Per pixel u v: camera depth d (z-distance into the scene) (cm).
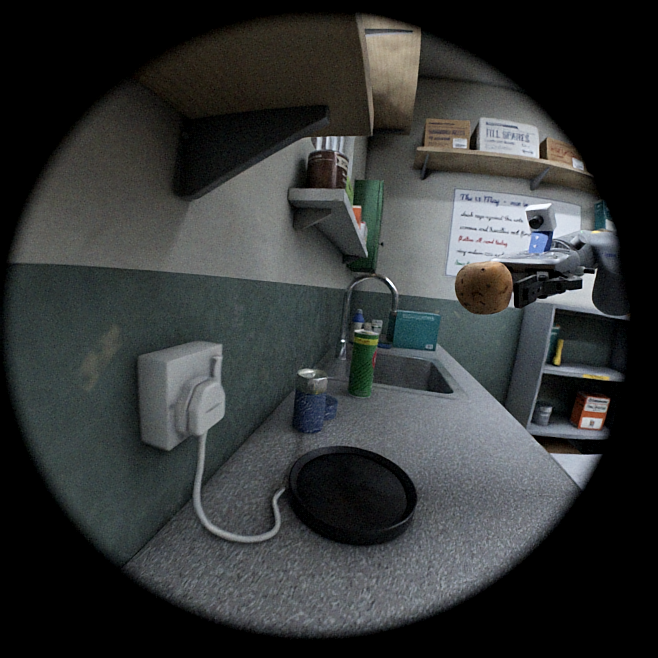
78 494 18.2
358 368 73.2
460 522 33.0
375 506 33.8
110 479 21.6
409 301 188.0
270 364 56.9
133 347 23.4
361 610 21.3
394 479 39.5
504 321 174.4
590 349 161.3
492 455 49.6
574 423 152.6
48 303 15.7
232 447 44.5
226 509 32.7
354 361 74.0
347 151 127.2
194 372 26.7
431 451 50.5
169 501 29.7
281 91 20.4
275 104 22.2
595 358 160.7
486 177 166.6
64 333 17.1
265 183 44.1
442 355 139.5
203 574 23.5
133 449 24.2
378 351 133.7
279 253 54.0
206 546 26.9
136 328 23.5
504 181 164.1
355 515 32.0
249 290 43.8
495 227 168.8
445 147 148.5
